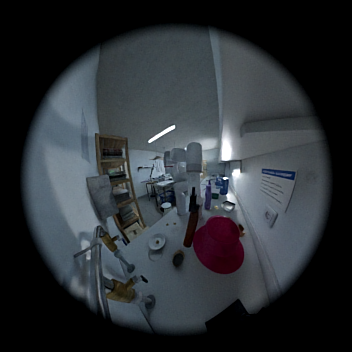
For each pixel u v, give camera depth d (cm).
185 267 18.6
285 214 10.0
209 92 57.4
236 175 76.4
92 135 40.0
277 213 13.0
